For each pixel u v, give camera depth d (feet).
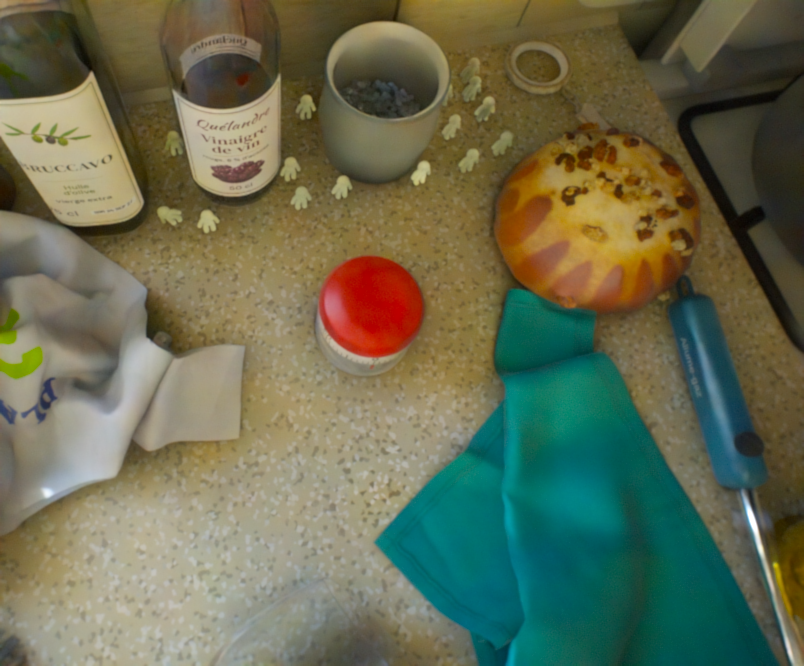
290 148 1.672
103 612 1.241
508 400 1.347
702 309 1.411
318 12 1.598
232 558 1.282
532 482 1.327
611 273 1.367
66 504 1.318
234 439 1.374
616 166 1.416
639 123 1.718
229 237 1.566
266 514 1.315
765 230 1.746
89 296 1.433
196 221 1.583
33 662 1.206
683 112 1.845
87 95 1.110
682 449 1.379
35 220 1.455
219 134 1.300
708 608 1.253
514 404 1.341
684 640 1.230
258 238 1.566
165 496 1.327
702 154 1.777
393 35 1.502
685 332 1.420
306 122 1.705
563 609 1.166
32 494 1.298
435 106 1.393
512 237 1.454
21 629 1.228
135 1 1.446
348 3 1.593
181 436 1.354
